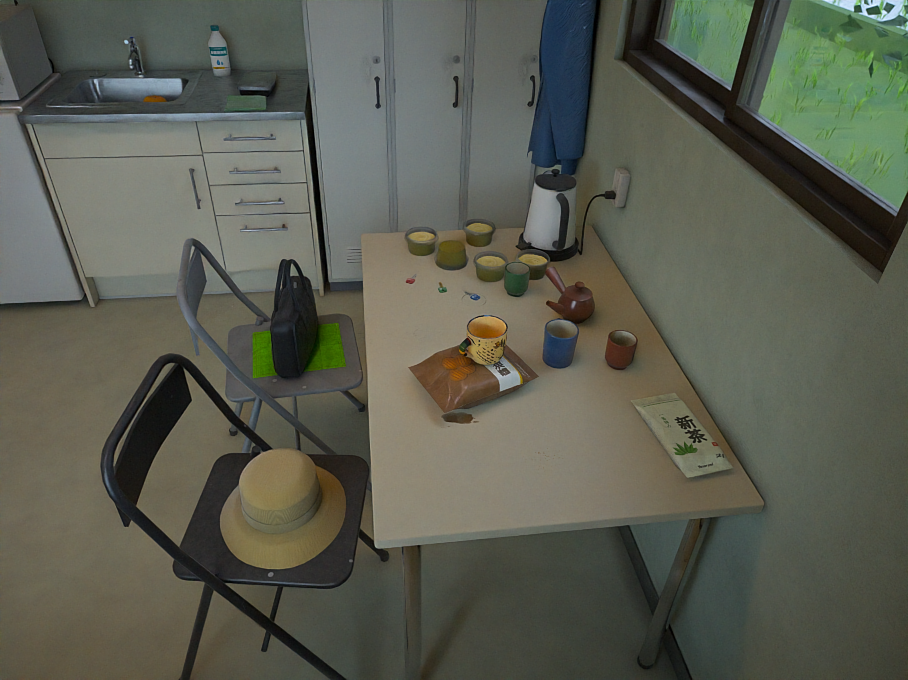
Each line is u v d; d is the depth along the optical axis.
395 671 1.704
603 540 2.042
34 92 2.599
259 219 2.794
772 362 1.240
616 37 1.892
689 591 1.630
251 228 2.813
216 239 2.821
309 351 1.930
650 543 1.851
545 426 1.430
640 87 1.750
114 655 1.714
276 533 1.431
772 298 1.229
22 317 2.857
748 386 1.324
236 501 1.508
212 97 2.618
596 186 2.121
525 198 2.923
